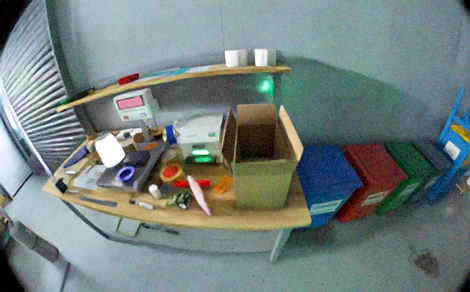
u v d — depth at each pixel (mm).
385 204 1106
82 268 772
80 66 776
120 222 1091
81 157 828
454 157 798
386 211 1197
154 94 983
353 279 791
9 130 1055
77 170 720
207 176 691
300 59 847
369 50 752
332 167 956
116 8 588
